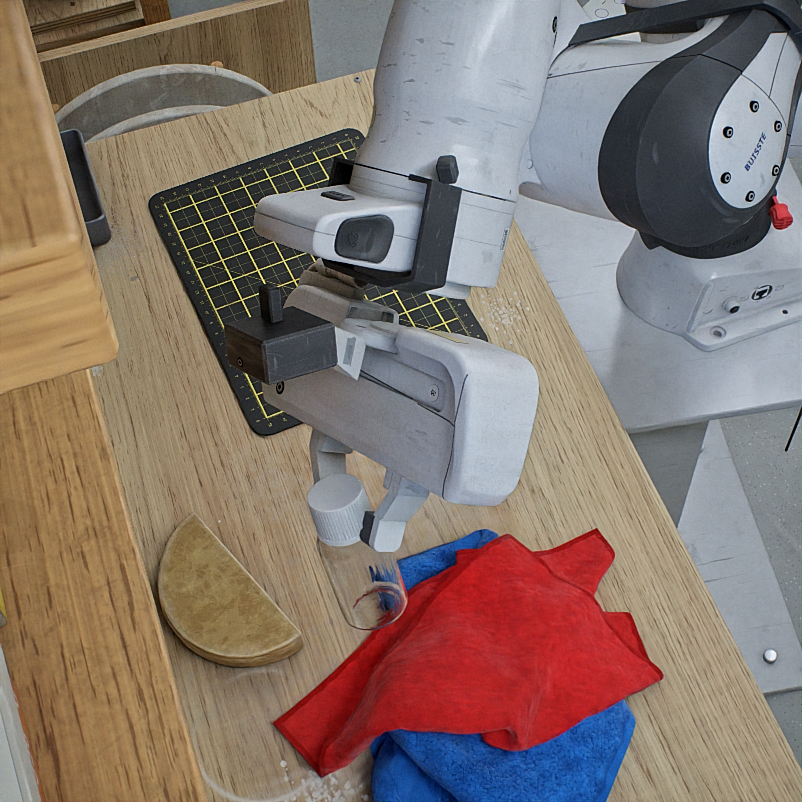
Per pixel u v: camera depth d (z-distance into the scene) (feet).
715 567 6.583
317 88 4.521
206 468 3.710
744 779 3.196
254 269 4.080
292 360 2.209
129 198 4.267
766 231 4.400
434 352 2.180
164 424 3.793
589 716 3.193
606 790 3.132
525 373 2.205
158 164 4.346
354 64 8.657
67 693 1.409
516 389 2.181
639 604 3.455
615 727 3.194
